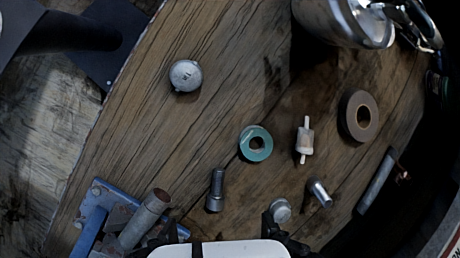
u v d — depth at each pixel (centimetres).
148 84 31.6
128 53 100.8
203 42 26.2
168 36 26.6
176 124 34.4
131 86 32.2
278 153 33.0
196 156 36.8
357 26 8.6
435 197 16.5
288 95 27.2
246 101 29.8
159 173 39.8
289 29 20.9
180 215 43.8
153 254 16.7
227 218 42.2
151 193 34.9
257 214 40.3
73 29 50.6
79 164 41.7
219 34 24.8
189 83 28.0
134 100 33.4
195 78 27.4
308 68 23.5
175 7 23.6
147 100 33.1
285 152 32.6
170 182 40.4
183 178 39.5
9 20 26.9
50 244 55.7
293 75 25.1
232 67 27.4
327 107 25.9
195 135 34.8
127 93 32.9
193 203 41.9
